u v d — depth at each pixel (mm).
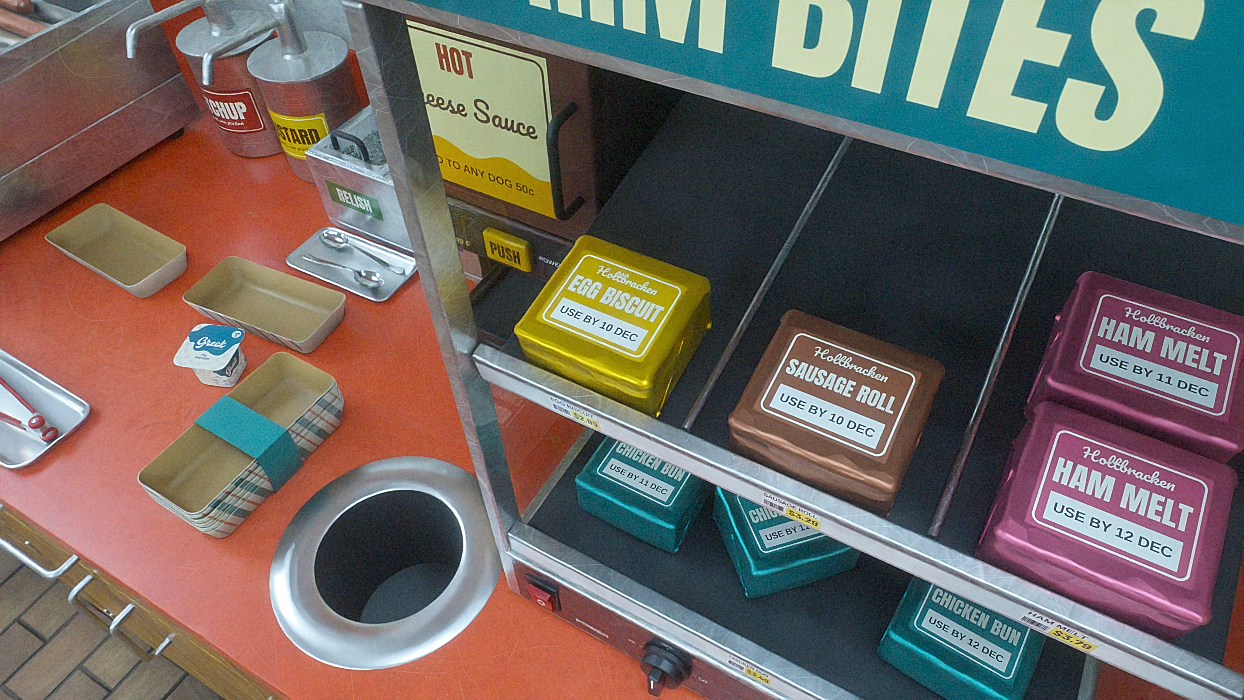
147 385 956
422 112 399
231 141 1235
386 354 979
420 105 396
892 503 456
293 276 1020
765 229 583
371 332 1003
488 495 630
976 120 242
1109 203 239
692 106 660
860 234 571
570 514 715
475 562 794
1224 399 425
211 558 806
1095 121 226
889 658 610
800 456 437
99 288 1067
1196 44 202
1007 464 452
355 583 904
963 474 469
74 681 1631
